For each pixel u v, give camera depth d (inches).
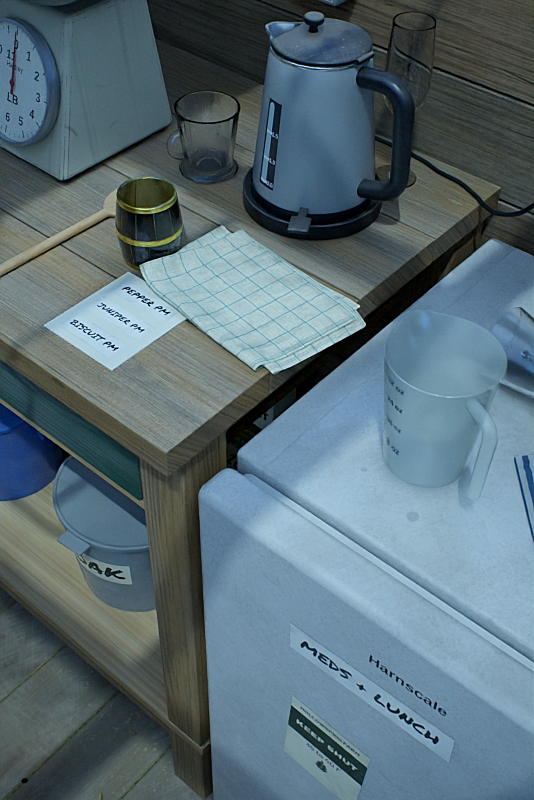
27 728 66.86
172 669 53.98
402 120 42.99
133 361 41.35
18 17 48.38
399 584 36.13
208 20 59.17
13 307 43.68
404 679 36.15
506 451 40.64
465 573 36.29
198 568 45.92
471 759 36.07
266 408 49.62
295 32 44.11
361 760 42.49
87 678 69.59
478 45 47.98
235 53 59.17
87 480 61.77
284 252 46.96
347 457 40.23
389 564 37.31
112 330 42.60
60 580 66.18
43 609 64.55
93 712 67.77
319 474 39.55
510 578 36.17
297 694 43.24
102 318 43.14
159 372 40.90
